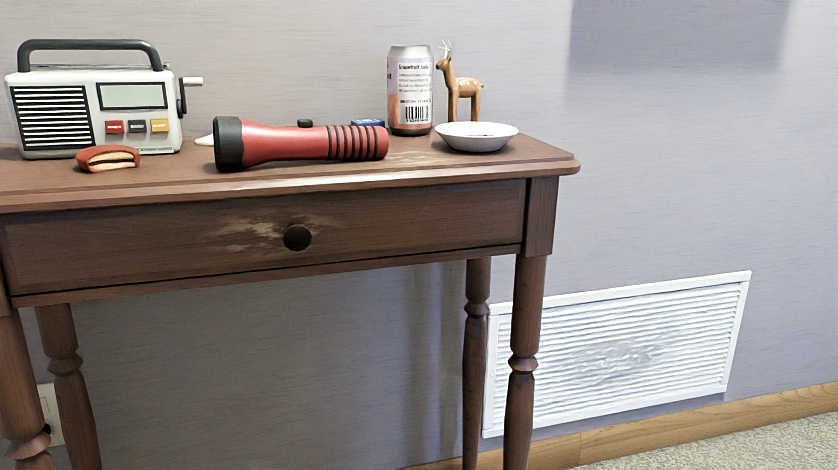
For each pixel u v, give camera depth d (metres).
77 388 0.872
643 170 1.129
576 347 1.220
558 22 0.983
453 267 1.079
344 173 0.672
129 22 0.807
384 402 1.133
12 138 0.813
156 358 0.974
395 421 1.155
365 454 1.161
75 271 0.636
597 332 1.225
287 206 0.679
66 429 0.882
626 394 1.306
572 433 1.303
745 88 1.134
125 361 0.960
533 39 0.980
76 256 0.632
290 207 0.681
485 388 1.184
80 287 0.649
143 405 0.994
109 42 0.700
